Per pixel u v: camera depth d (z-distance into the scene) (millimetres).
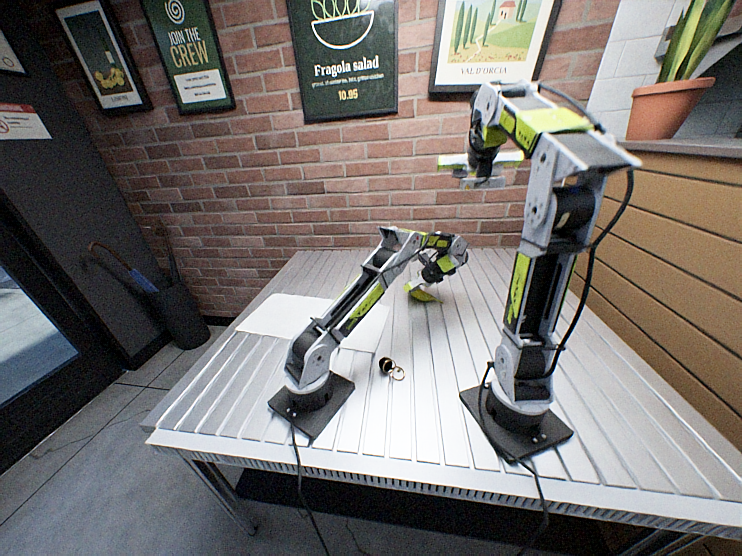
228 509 809
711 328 557
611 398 518
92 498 1065
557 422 470
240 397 592
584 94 963
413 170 1204
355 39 989
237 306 1896
